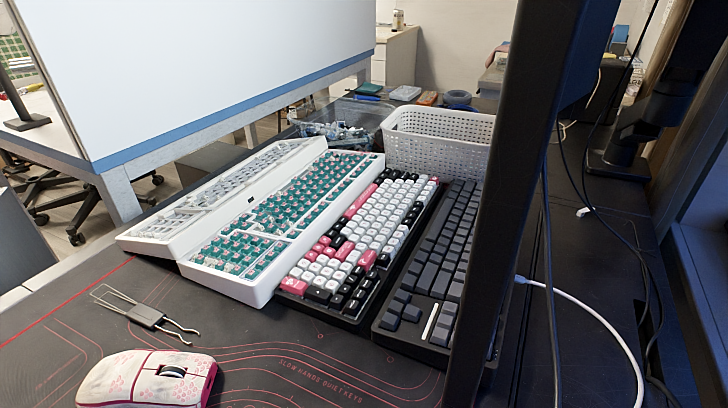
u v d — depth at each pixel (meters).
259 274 0.445
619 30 1.549
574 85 0.213
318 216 0.545
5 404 0.359
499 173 0.094
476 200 0.589
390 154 0.712
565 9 0.071
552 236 0.576
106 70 0.592
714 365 0.523
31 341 0.419
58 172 2.253
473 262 0.112
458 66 2.472
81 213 1.742
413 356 0.391
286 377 0.379
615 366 0.392
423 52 2.528
